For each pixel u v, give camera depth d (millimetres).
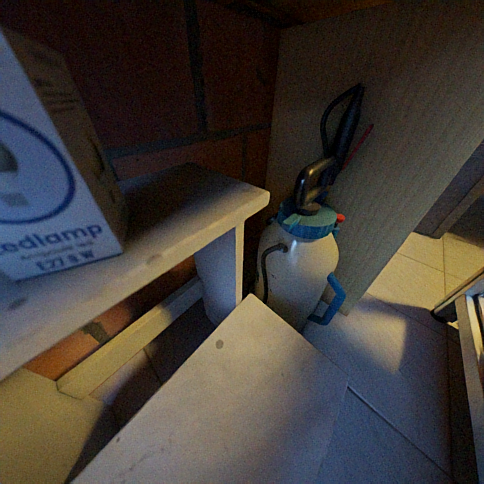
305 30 327
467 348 379
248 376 254
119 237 128
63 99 94
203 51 291
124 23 214
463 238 847
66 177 91
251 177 536
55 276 114
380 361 458
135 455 199
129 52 228
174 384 247
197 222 162
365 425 370
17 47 68
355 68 303
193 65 290
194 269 514
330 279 340
